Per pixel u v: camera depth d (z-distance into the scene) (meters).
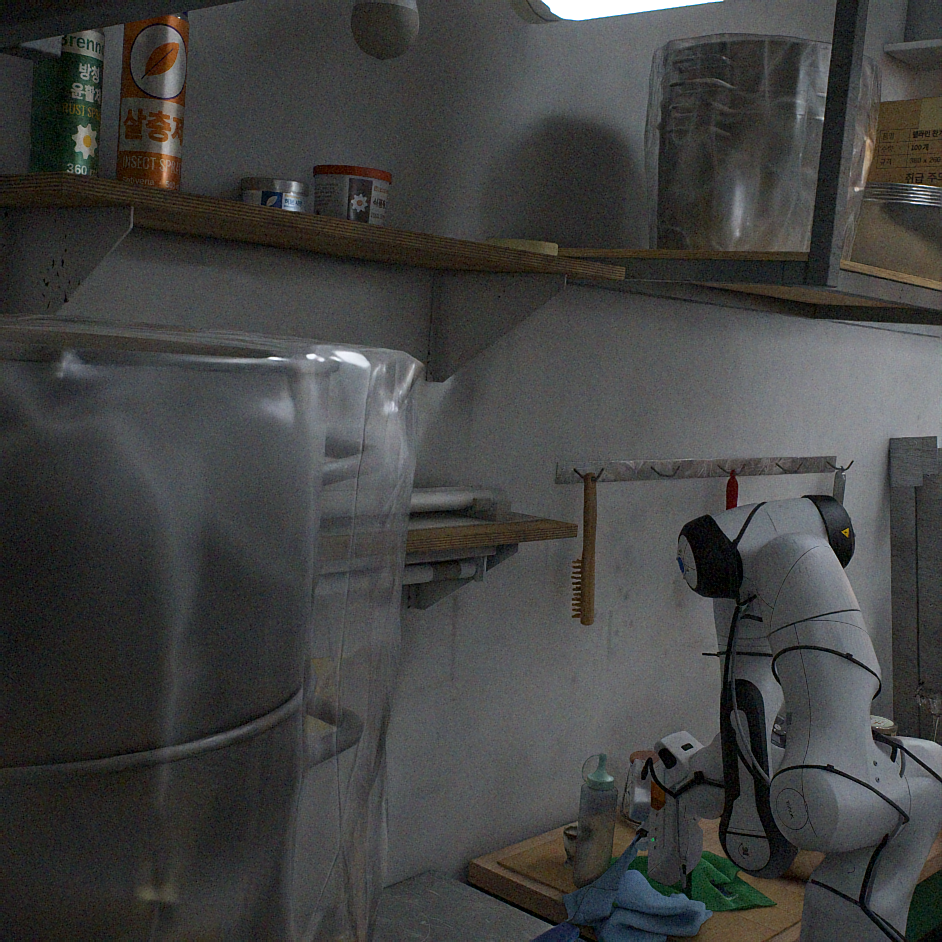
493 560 1.770
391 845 1.909
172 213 1.233
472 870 2.026
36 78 1.220
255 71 1.550
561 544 2.126
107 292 1.439
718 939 1.814
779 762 1.691
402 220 1.763
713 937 1.819
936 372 3.177
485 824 2.070
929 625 2.952
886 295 1.782
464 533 1.615
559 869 2.013
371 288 1.736
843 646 1.409
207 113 1.507
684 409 2.350
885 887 1.383
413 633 1.886
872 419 2.942
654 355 2.256
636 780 1.817
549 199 1.989
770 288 2.210
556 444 2.081
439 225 1.817
